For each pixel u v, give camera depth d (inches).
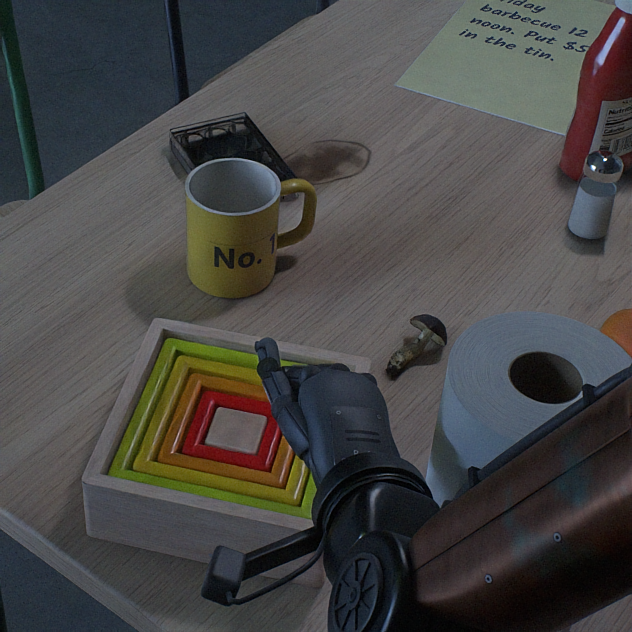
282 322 42.87
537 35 57.48
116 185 48.60
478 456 27.81
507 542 20.51
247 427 36.62
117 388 40.43
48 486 37.36
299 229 44.77
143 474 34.90
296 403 29.29
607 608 34.40
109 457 35.46
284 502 34.38
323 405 28.64
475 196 48.36
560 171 49.66
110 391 40.33
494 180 49.15
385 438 28.32
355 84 54.27
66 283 44.24
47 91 107.06
